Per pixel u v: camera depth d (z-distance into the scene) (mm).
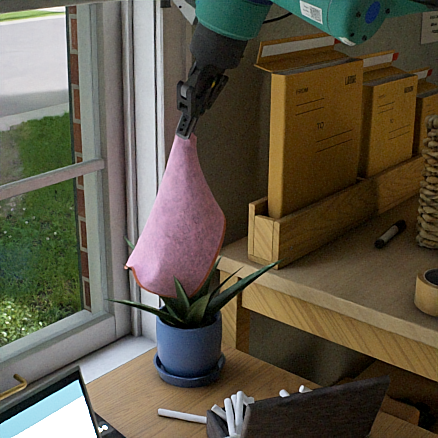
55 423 826
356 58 1466
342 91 1419
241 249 1445
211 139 1417
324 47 1457
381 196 1613
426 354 1194
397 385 2005
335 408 955
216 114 1410
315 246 1443
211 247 1148
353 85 1445
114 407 1164
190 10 1033
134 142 1333
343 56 1461
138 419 1135
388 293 1272
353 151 1506
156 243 1147
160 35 1232
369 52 1798
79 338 1376
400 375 2052
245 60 1437
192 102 1039
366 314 1229
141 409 1160
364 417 995
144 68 1270
